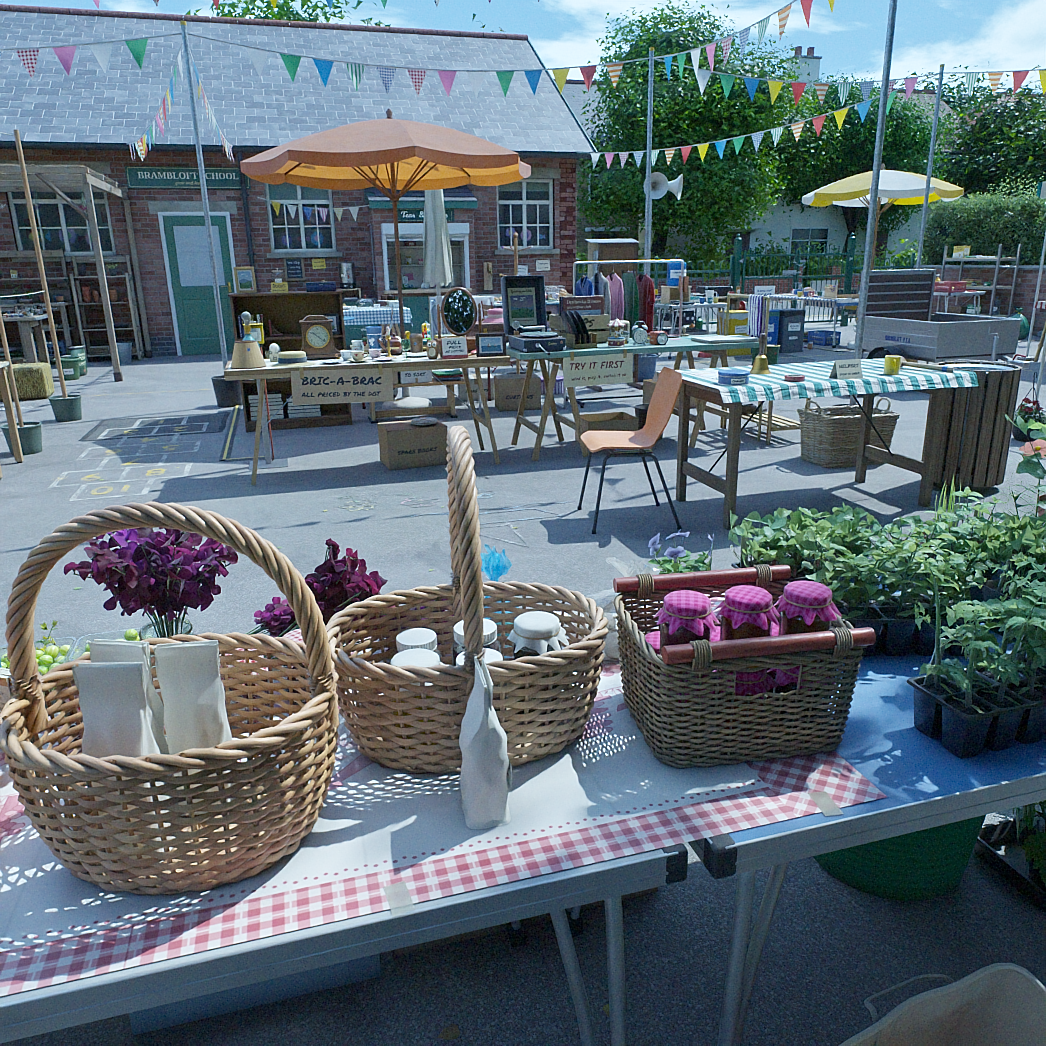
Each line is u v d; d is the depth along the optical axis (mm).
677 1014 1545
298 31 14880
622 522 4413
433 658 1124
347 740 1180
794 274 15310
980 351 8128
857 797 1038
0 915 872
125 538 1217
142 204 12116
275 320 7016
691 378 4316
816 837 991
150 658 973
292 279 12959
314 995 1598
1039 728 1139
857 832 1009
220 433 6904
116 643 966
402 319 7507
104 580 1168
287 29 14868
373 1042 1500
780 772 1091
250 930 847
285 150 6566
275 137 12264
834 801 1031
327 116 12926
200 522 875
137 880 877
